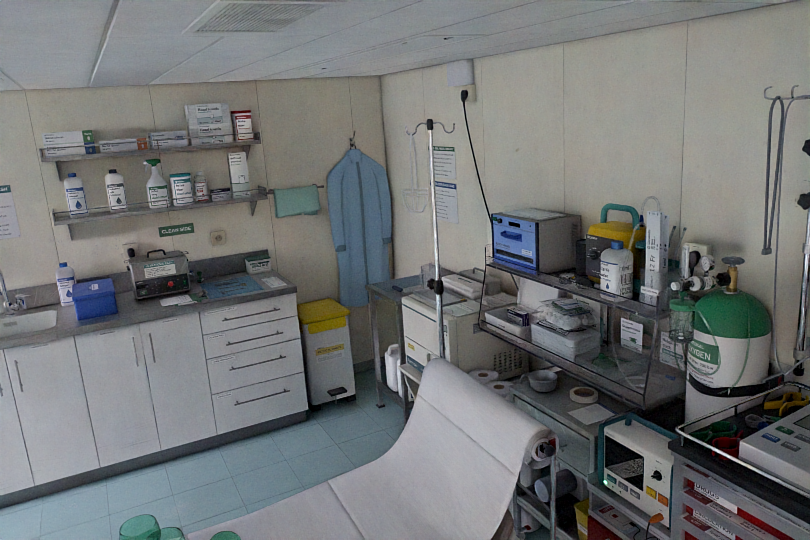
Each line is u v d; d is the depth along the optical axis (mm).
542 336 2581
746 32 1920
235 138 3715
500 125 3100
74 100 3410
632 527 2020
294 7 1330
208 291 3556
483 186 3320
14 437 3077
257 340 3557
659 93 2239
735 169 2027
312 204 3982
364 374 4487
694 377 1995
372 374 4478
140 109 3565
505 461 1734
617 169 2473
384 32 1877
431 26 1808
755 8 1885
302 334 3870
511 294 3256
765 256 1986
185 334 3366
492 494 1745
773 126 1894
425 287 3665
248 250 3996
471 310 2957
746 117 1965
